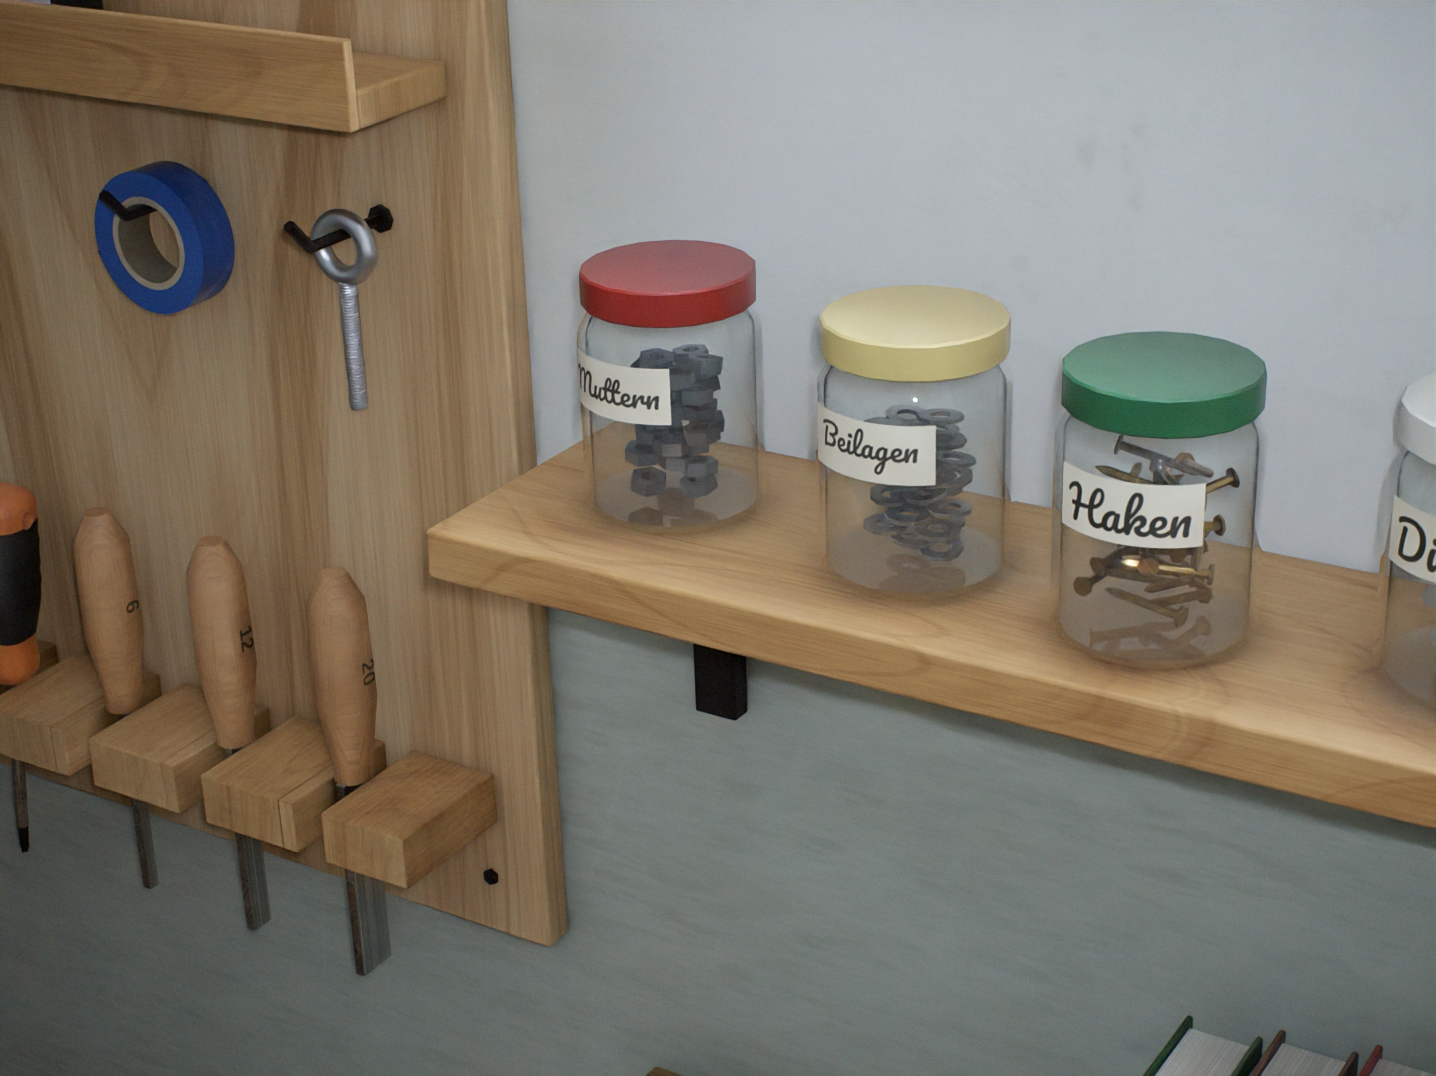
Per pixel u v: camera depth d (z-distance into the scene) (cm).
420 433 103.4
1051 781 94.7
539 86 95.9
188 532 113.7
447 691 108.3
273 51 92.0
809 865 103.0
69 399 114.7
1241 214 82.2
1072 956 97.3
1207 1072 89.6
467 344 100.2
